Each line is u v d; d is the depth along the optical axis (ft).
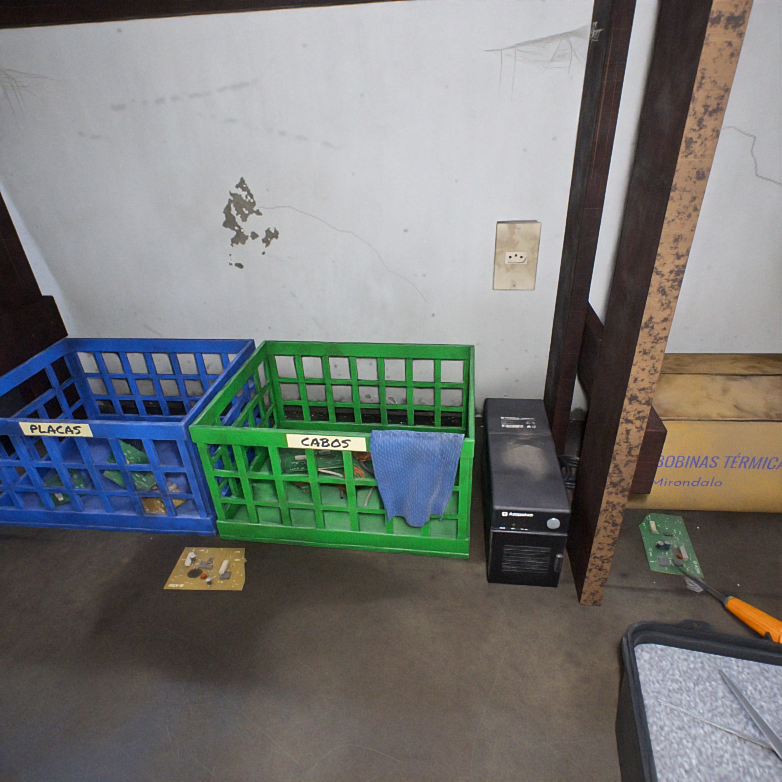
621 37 2.043
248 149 2.906
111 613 2.321
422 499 2.252
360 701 1.936
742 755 1.363
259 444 2.328
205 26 2.629
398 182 2.897
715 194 2.733
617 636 2.124
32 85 2.874
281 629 2.216
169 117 2.871
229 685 2.010
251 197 3.040
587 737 1.797
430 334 3.346
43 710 1.954
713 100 1.276
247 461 2.948
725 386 2.645
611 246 2.931
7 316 3.062
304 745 1.811
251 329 3.489
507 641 2.125
